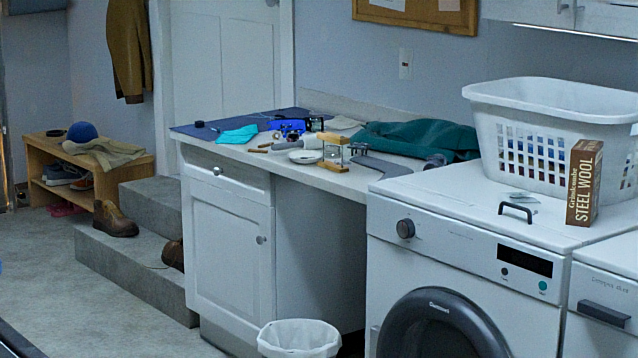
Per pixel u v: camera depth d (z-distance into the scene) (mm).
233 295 3930
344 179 3223
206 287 4095
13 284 5038
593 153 2376
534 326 2449
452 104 3555
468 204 2657
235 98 4808
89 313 4648
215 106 4971
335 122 3963
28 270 5214
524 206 2619
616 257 2239
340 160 3354
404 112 3748
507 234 2466
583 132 2514
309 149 3576
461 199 2703
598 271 2241
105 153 5422
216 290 4032
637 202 2607
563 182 2717
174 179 5356
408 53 3684
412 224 2742
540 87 2957
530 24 2862
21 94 6075
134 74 5296
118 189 5438
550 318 2400
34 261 5337
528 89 2969
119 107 5738
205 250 4042
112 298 4804
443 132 3404
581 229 2429
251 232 3732
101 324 4524
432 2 3514
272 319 3732
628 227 2432
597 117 2455
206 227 3999
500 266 2502
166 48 5213
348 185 3158
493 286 2545
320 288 3807
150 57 5261
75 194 5782
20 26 5958
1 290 4969
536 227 2460
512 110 2688
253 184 3662
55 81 6161
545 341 2427
